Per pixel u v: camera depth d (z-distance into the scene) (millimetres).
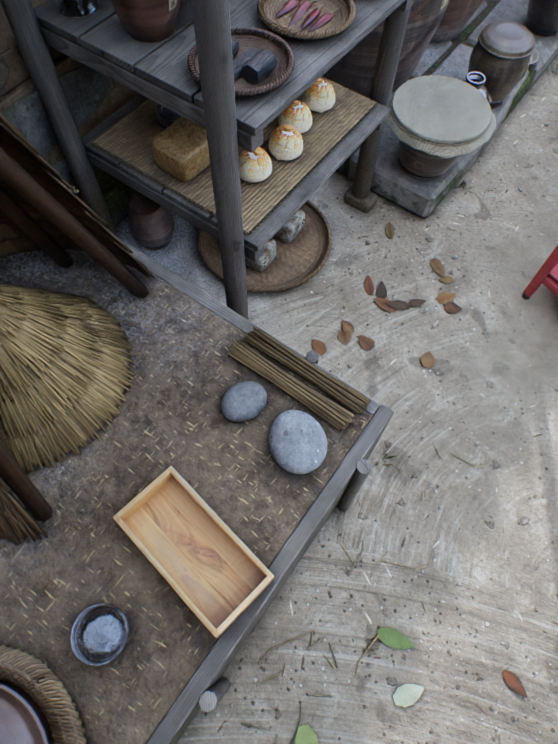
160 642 1006
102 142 1481
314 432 1143
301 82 1088
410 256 1900
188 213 1412
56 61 1395
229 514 1117
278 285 1822
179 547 1072
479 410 1634
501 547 1451
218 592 1035
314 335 1744
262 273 1844
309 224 1948
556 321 1787
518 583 1409
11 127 827
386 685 1297
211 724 1254
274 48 1114
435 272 1870
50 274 1385
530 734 1256
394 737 1249
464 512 1492
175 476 1097
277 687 1291
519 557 1440
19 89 1341
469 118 1702
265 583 1005
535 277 1729
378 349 1725
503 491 1521
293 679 1300
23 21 1137
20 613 1024
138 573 1060
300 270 1853
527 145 2174
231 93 946
